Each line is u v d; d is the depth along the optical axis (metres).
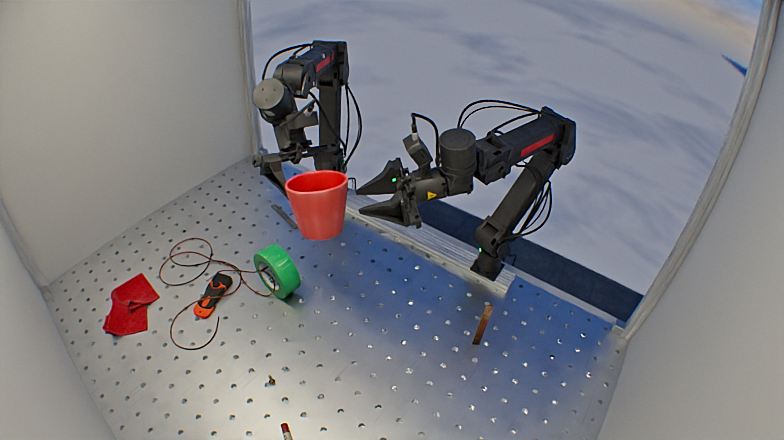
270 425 0.678
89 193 0.911
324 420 0.698
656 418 0.431
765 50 0.374
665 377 0.484
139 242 1.034
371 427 0.693
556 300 0.951
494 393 0.755
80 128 0.813
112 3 0.728
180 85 1.042
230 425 0.666
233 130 1.298
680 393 0.396
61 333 0.751
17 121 0.632
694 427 0.305
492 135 0.745
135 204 1.071
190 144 1.169
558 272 2.236
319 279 0.978
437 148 0.680
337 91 1.000
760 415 0.190
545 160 0.857
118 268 0.948
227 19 1.066
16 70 0.574
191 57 1.028
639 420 0.492
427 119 0.634
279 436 0.662
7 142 0.625
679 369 0.443
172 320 0.854
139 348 0.768
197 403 0.691
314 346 0.829
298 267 1.005
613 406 0.679
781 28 0.315
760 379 0.219
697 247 0.599
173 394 0.697
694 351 0.419
